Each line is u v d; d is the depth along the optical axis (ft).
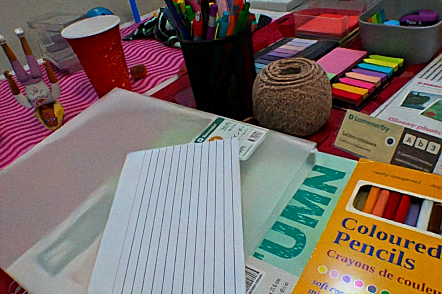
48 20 2.150
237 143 1.063
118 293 0.763
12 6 2.535
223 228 0.841
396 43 1.554
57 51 2.116
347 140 1.183
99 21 1.746
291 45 1.818
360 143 1.153
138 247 0.842
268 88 1.208
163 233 0.860
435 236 0.771
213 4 1.163
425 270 0.712
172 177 0.997
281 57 1.718
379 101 1.418
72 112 1.781
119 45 1.674
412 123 1.217
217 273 0.759
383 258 0.748
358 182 0.934
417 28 1.458
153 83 1.896
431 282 0.691
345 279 0.723
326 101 1.227
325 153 1.142
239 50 1.290
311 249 0.865
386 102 1.368
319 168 1.090
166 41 2.305
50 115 1.604
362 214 0.848
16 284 0.976
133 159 1.083
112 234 0.884
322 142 1.259
